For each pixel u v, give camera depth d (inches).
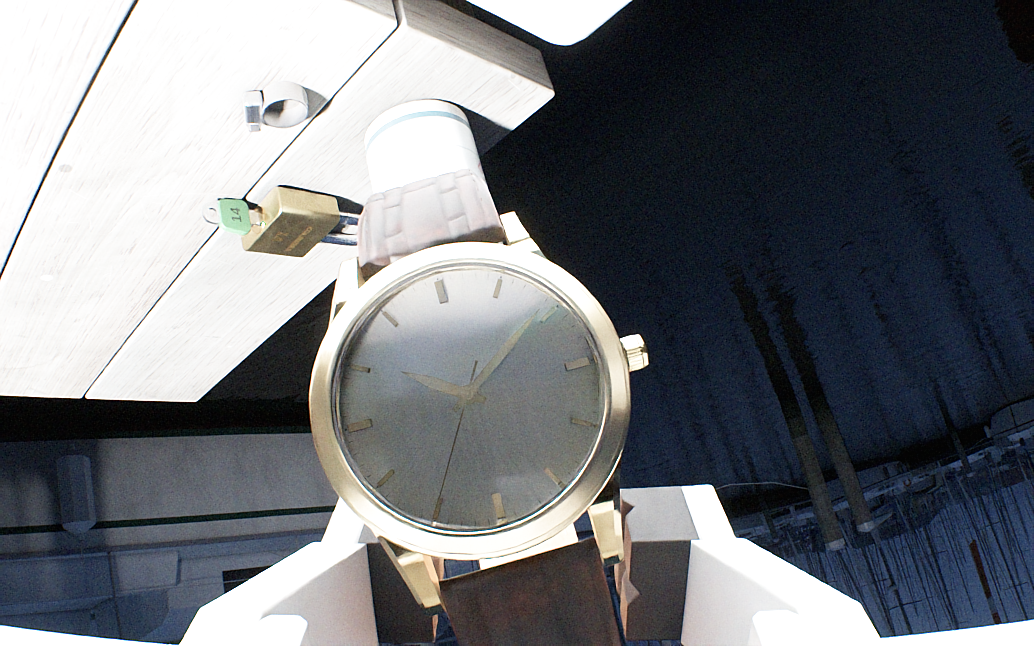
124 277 18.37
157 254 17.88
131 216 16.16
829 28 123.37
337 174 17.05
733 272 223.36
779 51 126.56
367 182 17.68
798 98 142.36
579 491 3.44
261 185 16.64
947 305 342.18
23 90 11.78
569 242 176.12
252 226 17.19
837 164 173.57
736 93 135.78
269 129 14.93
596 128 135.40
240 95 13.78
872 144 168.25
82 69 11.87
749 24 117.79
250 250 17.48
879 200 200.69
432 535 3.39
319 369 3.63
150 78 12.63
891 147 172.07
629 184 157.83
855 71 137.87
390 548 3.45
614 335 3.67
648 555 4.07
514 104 16.42
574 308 3.66
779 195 181.59
